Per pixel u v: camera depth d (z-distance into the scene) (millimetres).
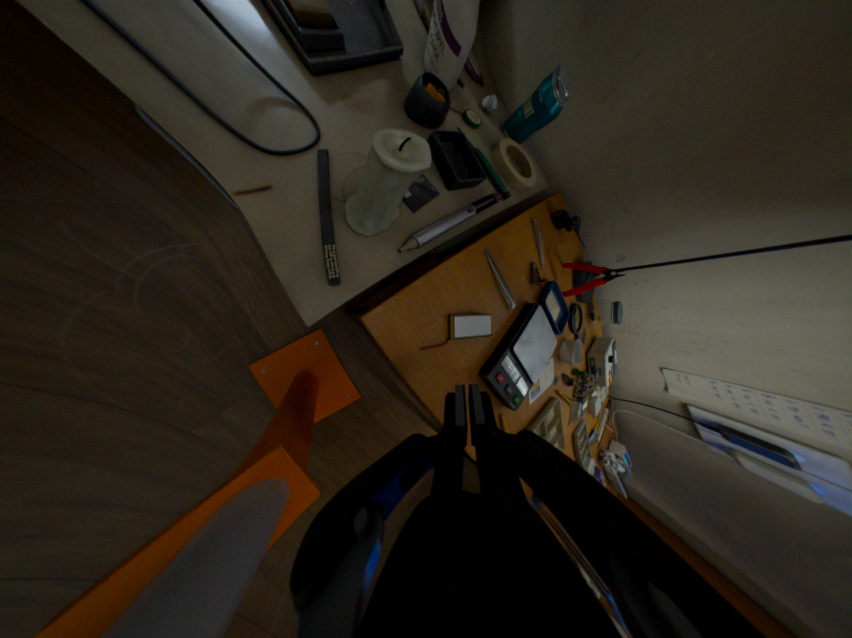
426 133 254
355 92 203
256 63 152
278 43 169
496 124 341
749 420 404
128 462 535
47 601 524
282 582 684
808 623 649
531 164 345
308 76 179
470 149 258
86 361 510
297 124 171
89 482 521
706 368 385
